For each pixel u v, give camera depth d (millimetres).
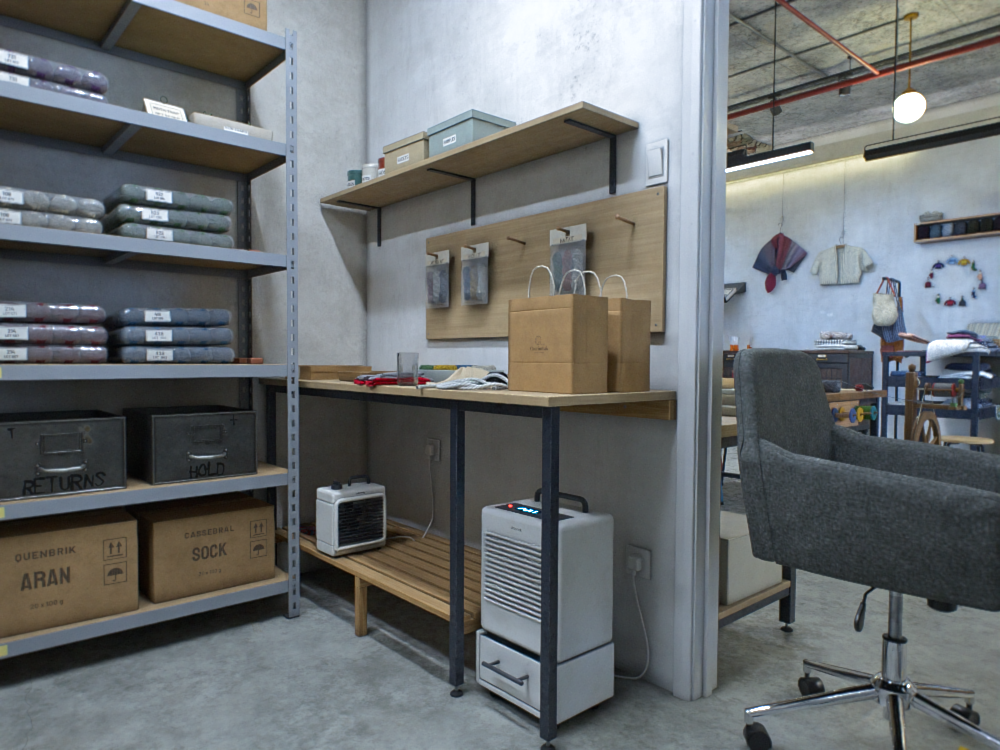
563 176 2152
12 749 1591
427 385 1900
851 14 4884
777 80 6043
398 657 2092
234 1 2271
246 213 2695
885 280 7036
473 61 2473
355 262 3029
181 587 2198
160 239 2139
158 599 2153
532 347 1720
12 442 1884
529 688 1711
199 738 1641
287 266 2346
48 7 2109
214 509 2330
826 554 1408
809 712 1779
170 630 2288
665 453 1885
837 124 7159
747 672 2005
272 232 2773
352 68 2988
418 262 2760
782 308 7862
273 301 2785
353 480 3057
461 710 1779
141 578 2246
